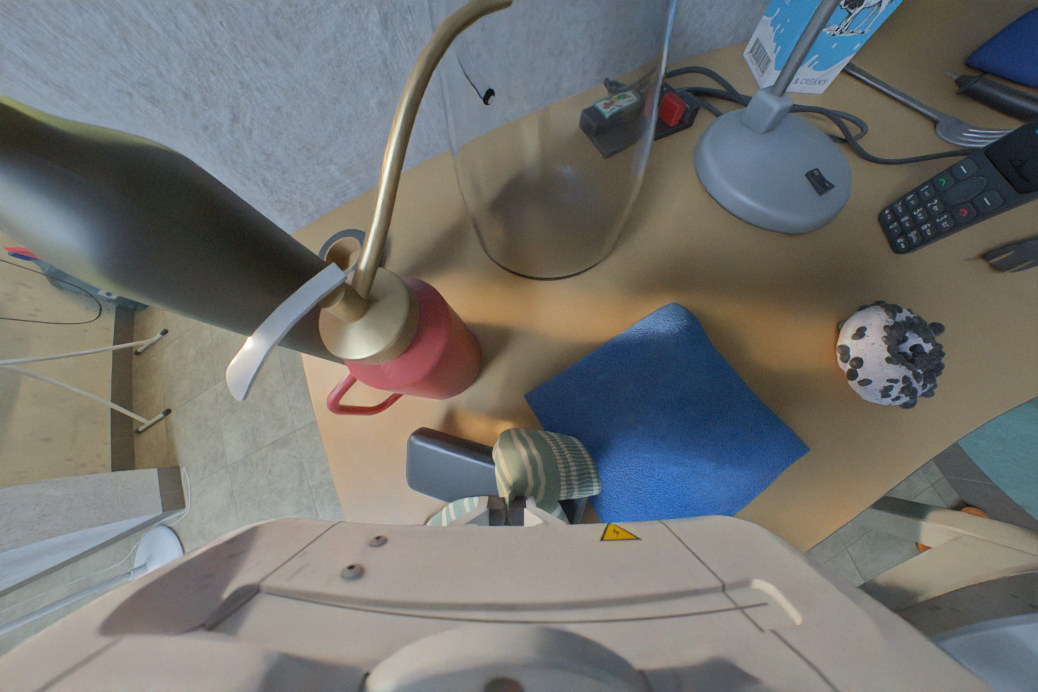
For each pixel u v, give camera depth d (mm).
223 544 66
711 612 54
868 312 164
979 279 178
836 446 167
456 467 168
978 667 104
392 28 171
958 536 147
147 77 132
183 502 1056
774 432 164
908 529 173
